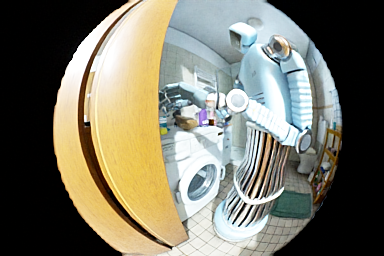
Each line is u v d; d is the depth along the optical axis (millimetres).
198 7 357
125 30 72
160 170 218
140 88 163
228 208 386
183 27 793
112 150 131
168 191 238
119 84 126
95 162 184
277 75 186
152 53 159
